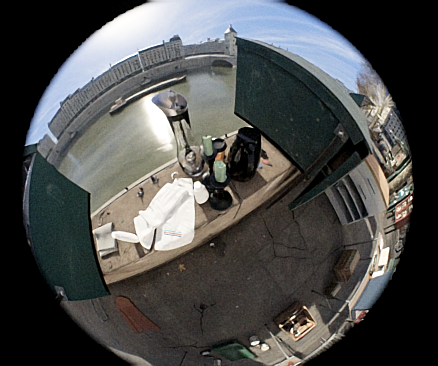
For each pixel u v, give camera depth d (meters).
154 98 0.241
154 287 0.945
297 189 1.431
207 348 0.491
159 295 0.900
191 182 0.520
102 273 0.312
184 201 0.482
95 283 0.222
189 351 0.429
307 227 1.191
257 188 0.499
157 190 0.514
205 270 1.065
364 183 0.642
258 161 0.413
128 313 0.663
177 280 1.007
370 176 0.535
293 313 0.648
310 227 1.186
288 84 0.310
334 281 0.748
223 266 1.080
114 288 0.840
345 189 1.072
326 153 0.317
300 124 0.389
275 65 0.284
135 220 0.448
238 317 0.771
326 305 0.573
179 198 0.475
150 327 0.613
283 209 1.323
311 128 0.351
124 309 0.685
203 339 0.593
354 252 0.678
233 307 0.845
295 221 1.243
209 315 0.800
